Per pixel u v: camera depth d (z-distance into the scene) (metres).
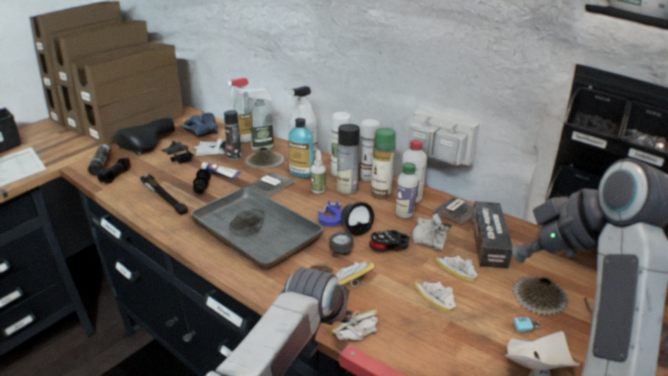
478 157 1.348
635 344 0.342
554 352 0.809
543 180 1.169
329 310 0.648
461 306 0.949
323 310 0.637
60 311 1.713
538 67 1.052
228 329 1.184
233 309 1.112
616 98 0.928
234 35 1.690
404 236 1.161
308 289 0.638
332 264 1.079
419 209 1.296
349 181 1.347
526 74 1.085
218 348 1.194
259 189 1.392
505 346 0.843
